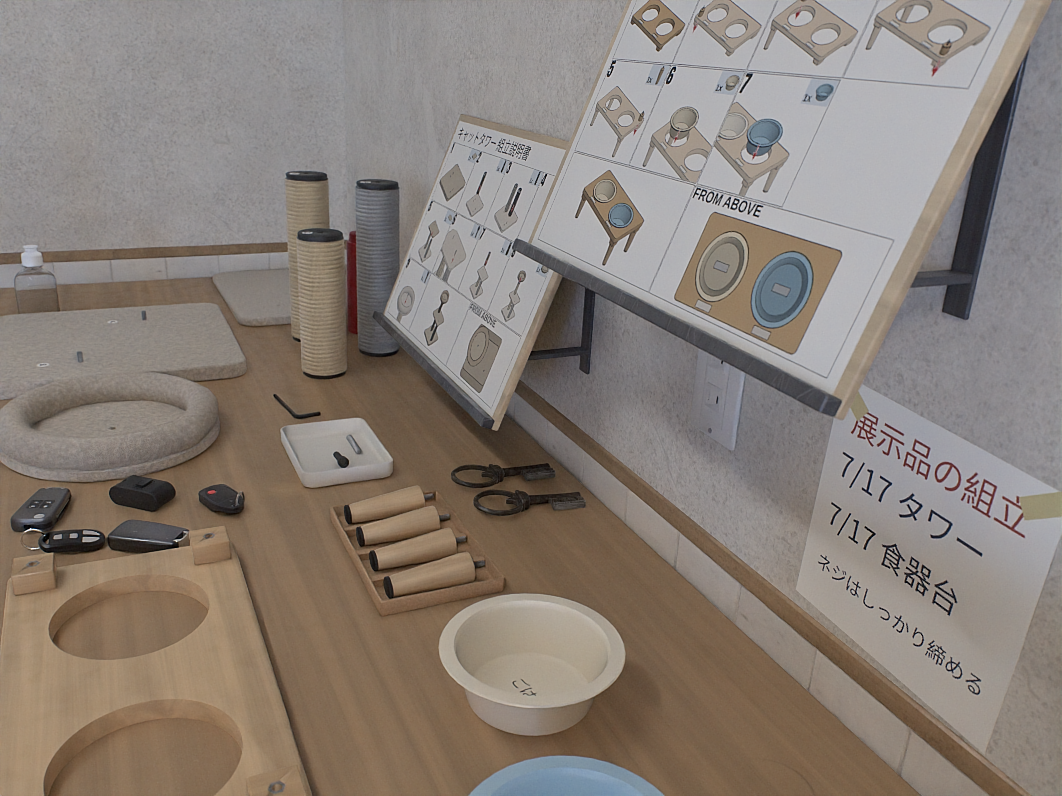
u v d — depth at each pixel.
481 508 1.049
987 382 0.606
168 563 0.897
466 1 1.328
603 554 0.990
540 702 0.687
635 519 1.042
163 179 1.900
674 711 0.762
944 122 0.524
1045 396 0.569
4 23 1.699
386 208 1.464
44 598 0.833
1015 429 0.591
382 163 1.790
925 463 0.658
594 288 0.757
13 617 0.805
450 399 1.386
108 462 1.078
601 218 0.801
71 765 0.674
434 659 0.809
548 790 0.627
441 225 1.295
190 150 1.902
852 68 0.595
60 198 1.834
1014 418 0.591
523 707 0.683
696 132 0.718
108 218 1.882
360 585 0.911
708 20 0.742
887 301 0.527
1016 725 0.614
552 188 0.889
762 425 0.822
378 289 1.506
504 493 1.090
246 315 1.676
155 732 0.710
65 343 1.460
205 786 0.662
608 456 1.080
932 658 0.672
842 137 0.587
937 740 0.672
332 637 0.831
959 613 0.645
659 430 0.980
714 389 0.870
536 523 1.045
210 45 1.851
